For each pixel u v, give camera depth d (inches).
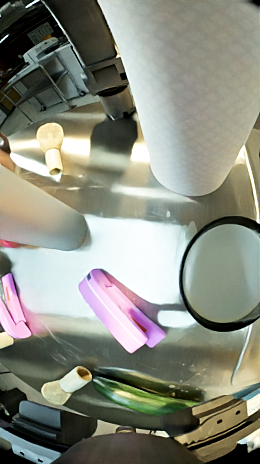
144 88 3.22
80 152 10.89
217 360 5.69
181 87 2.55
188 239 7.75
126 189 9.21
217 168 5.44
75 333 7.97
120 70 6.22
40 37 95.75
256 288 3.57
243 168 7.70
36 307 8.99
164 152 5.60
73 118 12.41
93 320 7.94
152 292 7.59
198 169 5.61
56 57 42.46
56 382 6.29
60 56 42.40
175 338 6.70
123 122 10.63
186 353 6.31
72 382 5.93
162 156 5.98
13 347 8.77
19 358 8.40
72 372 6.42
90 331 7.81
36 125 14.18
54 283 9.03
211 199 7.87
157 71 2.40
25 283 9.62
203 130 3.63
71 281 8.78
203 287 4.06
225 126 3.26
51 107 78.08
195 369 5.86
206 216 7.76
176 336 6.72
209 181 6.48
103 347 7.41
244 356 5.15
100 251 8.75
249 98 2.18
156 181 8.87
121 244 8.55
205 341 6.24
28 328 8.80
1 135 9.01
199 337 6.39
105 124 11.04
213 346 6.03
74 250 9.16
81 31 3.06
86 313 8.12
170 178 7.25
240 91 2.05
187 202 8.17
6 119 102.70
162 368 6.35
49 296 8.92
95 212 9.37
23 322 9.01
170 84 2.60
